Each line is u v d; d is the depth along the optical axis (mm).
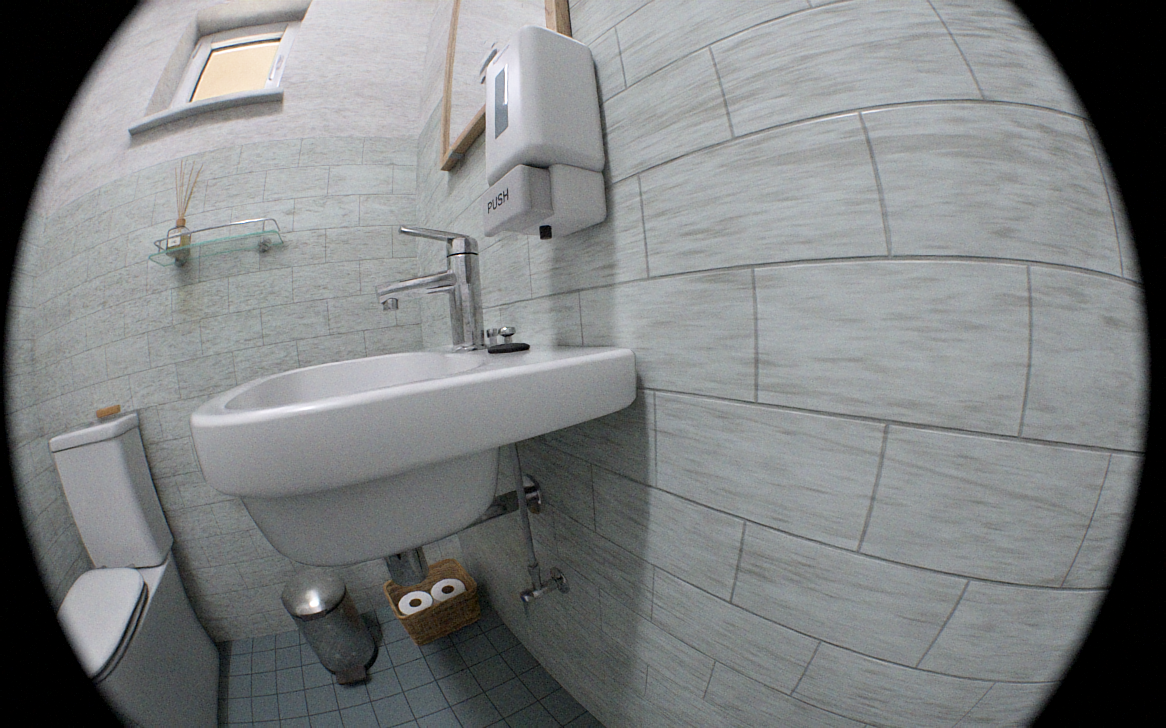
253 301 650
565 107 266
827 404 194
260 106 526
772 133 183
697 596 302
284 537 174
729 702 268
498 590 843
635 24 236
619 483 376
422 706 551
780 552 229
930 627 115
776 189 195
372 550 208
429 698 581
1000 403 95
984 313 100
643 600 370
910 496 147
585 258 363
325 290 781
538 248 429
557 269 405
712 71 200
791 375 213
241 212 583
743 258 228
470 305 434
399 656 707
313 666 577
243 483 133
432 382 198
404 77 794
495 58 275
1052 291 54
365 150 782
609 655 454
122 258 320
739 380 247
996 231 81
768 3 137
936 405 133
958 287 112
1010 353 87
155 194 362
